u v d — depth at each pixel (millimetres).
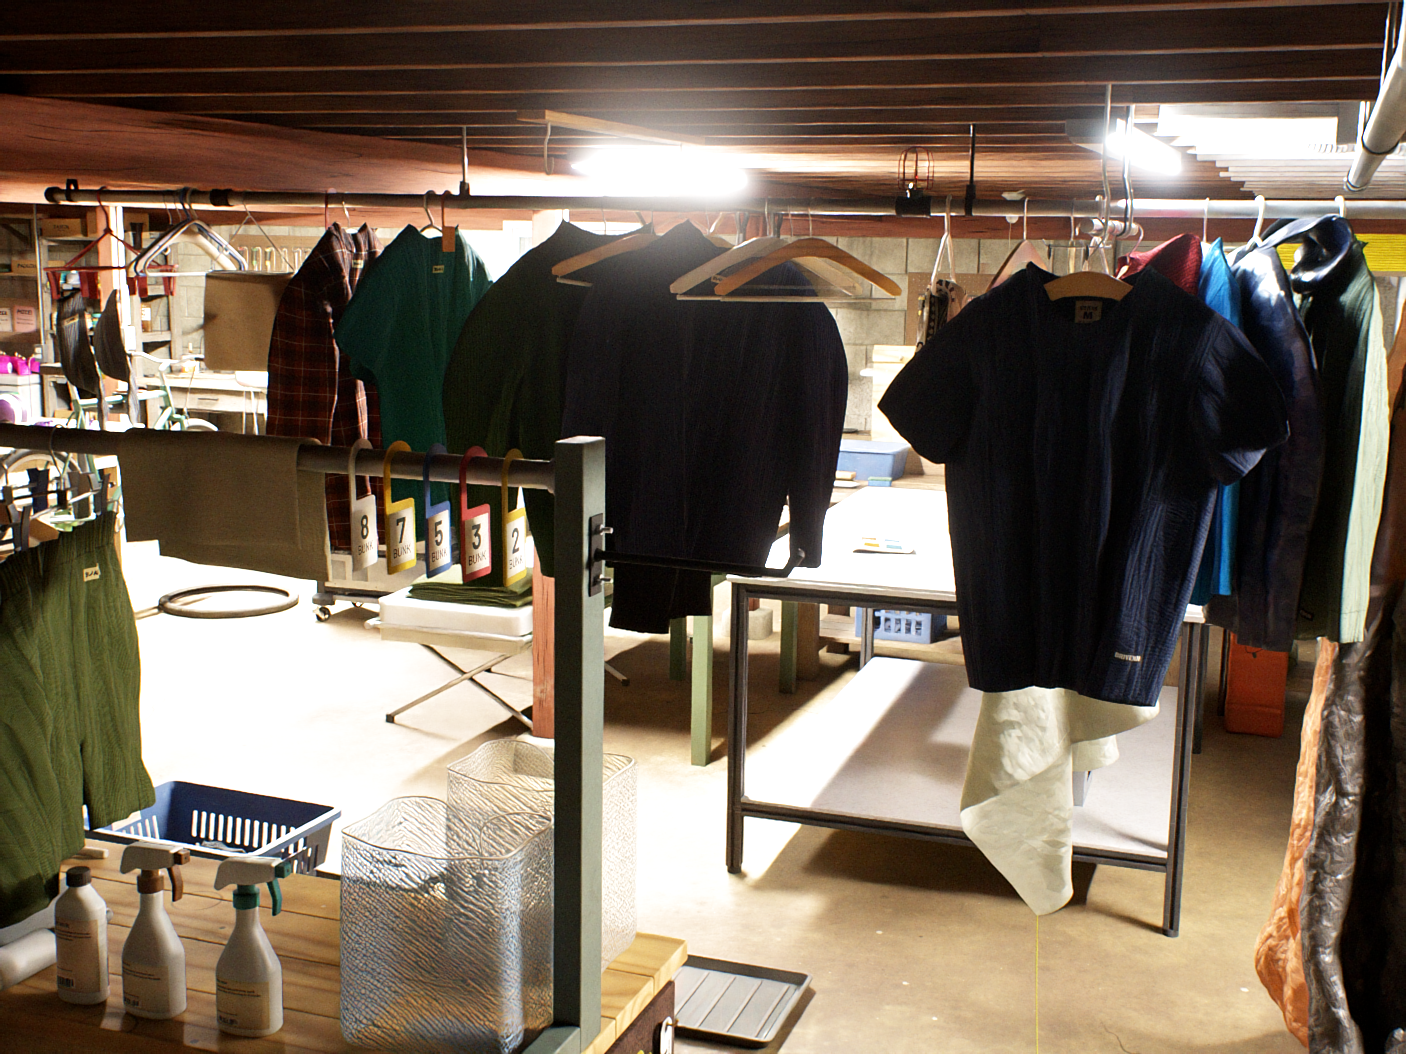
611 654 7309
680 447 3700
